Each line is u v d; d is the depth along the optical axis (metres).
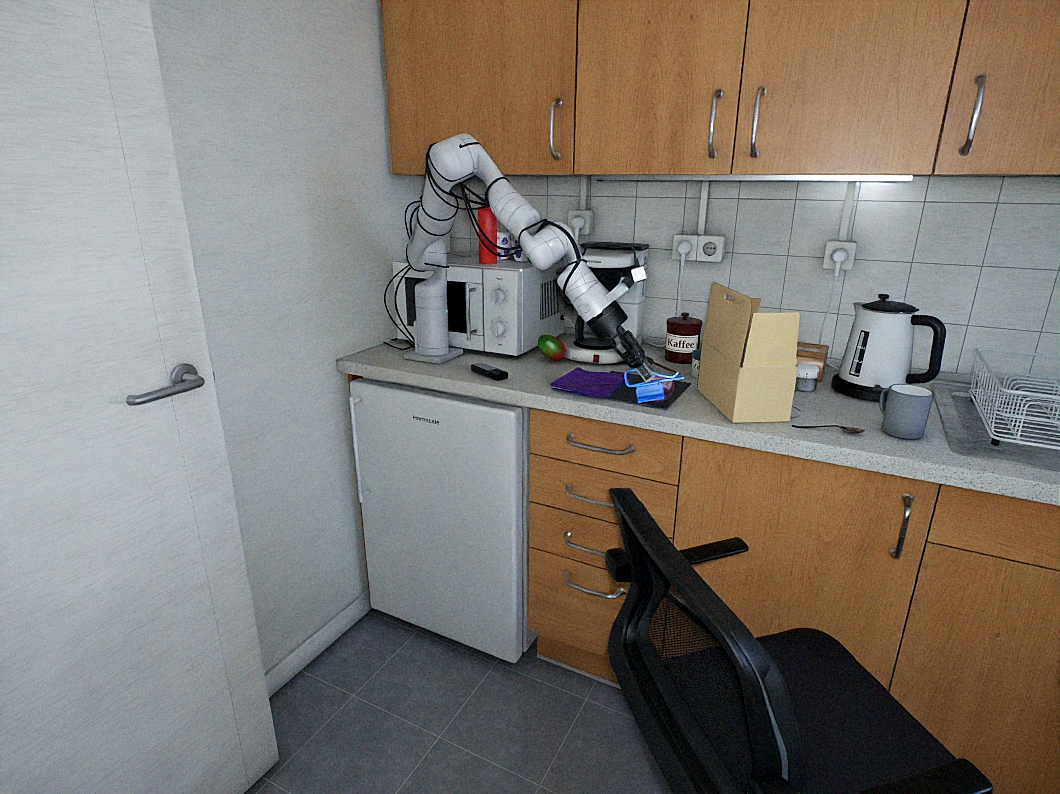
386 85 1.821
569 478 1.592
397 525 1.891
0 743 1.008
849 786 0.967
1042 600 1.171
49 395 0.987
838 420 1.358
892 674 1.359
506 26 1.578
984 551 1.193
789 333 1.292
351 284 1.820
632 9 1.430
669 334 1.769
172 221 1.111
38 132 0.917
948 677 1.294
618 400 1.466
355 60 1.700
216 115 1.367
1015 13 1.135
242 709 1.437
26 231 0.925
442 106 1.727
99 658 1.127
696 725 0.959
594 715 1.712
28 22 0.886
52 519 1.021
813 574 1.364
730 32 1.353
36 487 0.993
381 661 1.901
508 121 1.650
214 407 1.245
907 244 1.587
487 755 1.592
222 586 1.334
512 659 1.829
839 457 1.228
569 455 1.571
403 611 1.998
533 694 1.781
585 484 1.574
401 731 1.661
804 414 1.392
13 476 0.962
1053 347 1.509
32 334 0.953
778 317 1.282
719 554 1.224
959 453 1.191
